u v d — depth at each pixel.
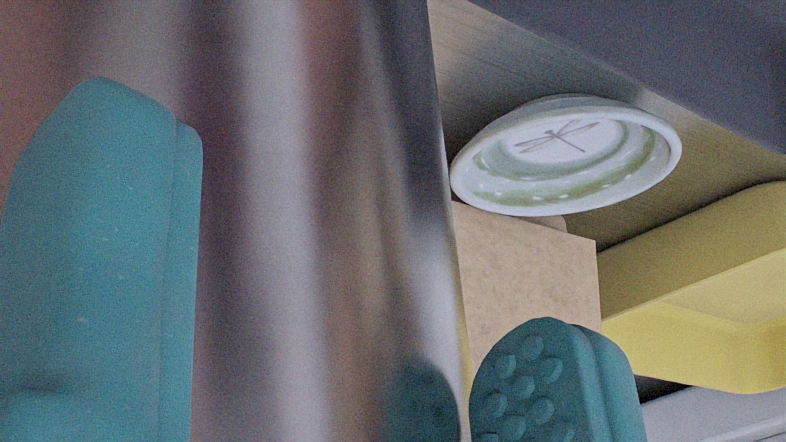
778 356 0.831
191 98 0.127
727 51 0.458
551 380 0.136
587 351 0.137
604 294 0.657
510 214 0.561
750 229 0.604
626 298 0.644
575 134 0.528
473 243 0.547
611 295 0.653
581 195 0.565
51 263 0.094
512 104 0.516
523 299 0.560
